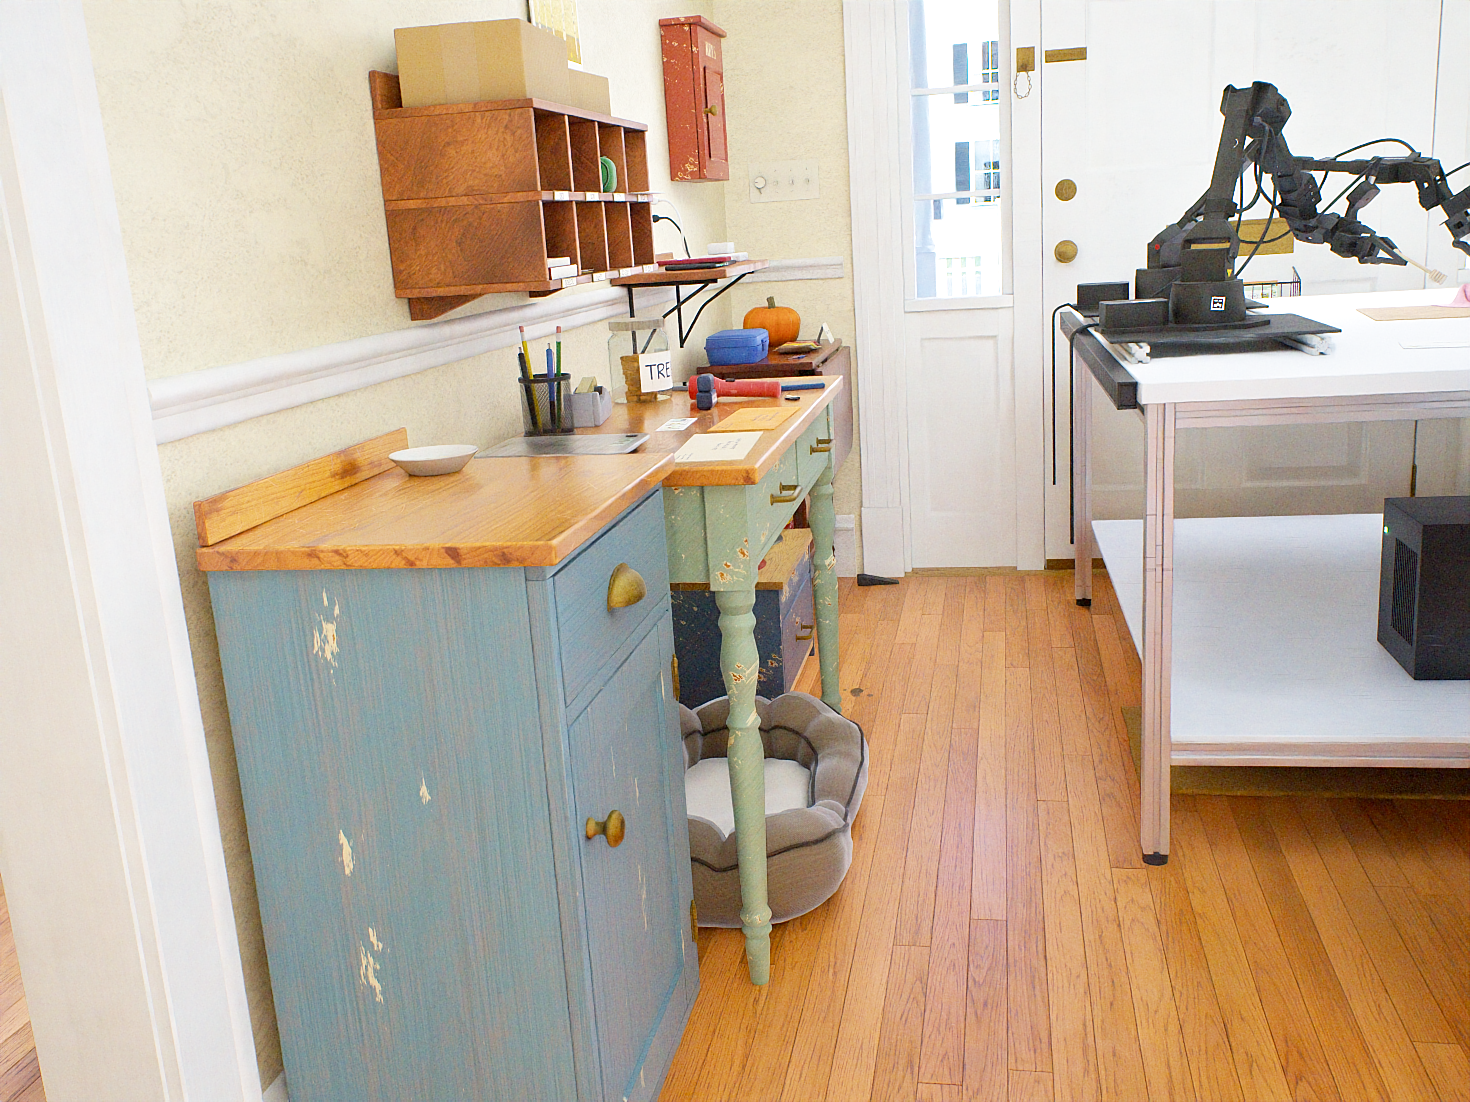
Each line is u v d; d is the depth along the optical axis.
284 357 1.537
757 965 2.012
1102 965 2.018
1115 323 2.528
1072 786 2.640
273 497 1.454
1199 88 3.779
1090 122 3.855
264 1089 1.515
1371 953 2.007
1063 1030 1.867
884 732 2.977
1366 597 2.926
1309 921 2.104
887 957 2.076
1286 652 2.612
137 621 1.276
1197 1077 1.750
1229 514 4.034
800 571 3.327
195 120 1.414
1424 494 3.917
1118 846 2.384
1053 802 2.576
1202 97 3.785
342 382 1.690
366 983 1.438
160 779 1.306
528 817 1.353
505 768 1.345
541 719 1.324
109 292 1.244
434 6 2.013
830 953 2.098
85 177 1.215
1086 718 2.984
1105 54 3.798
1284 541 3.432
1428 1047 1.784
